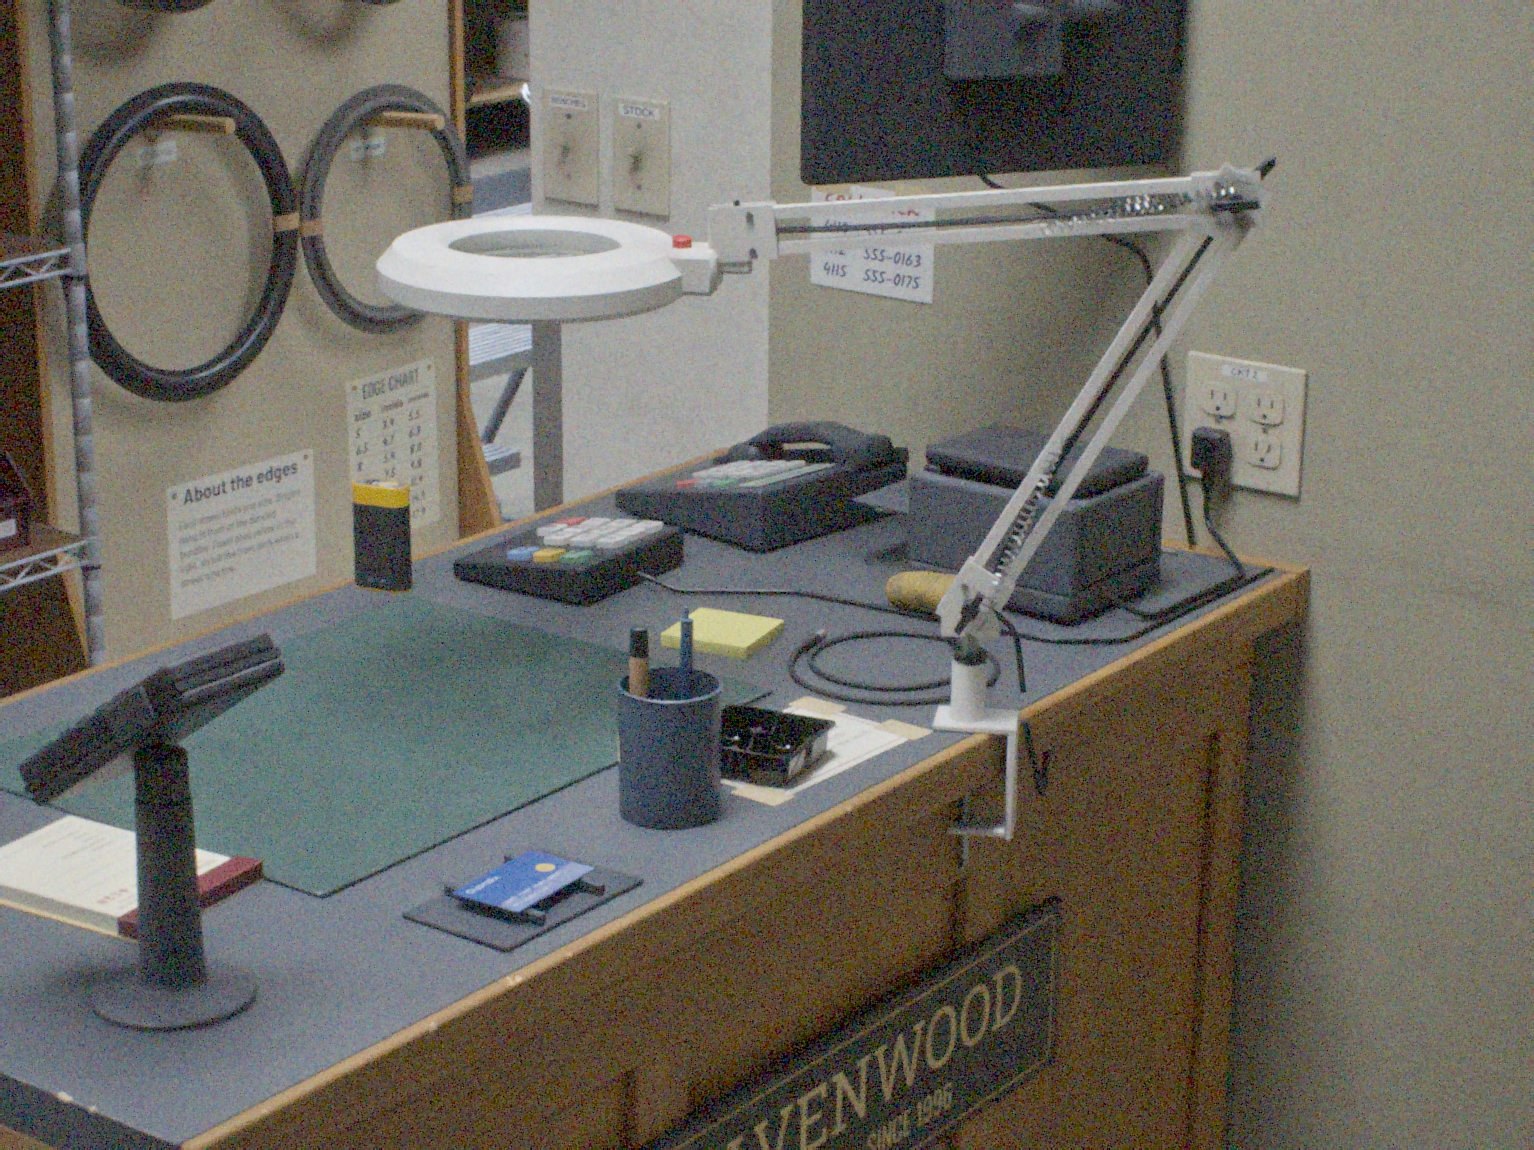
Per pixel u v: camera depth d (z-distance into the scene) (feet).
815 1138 7.512
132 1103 5.800
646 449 10.395
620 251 7.414
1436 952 9.068
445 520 16.477
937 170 8.579
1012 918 8.248
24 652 14.514
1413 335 8.634
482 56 35.120
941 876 7.820
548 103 10.256
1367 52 8.510
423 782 7.312
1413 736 8.940
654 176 10.066
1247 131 8.785
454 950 6.456
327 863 6.850
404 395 16.024
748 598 8.689
